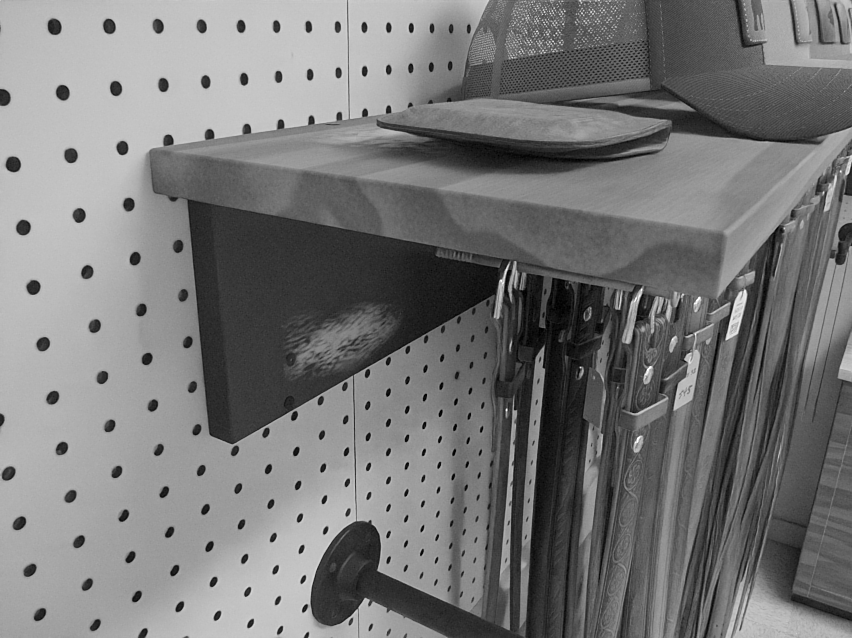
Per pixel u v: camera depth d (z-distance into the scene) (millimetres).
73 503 350
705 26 428
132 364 363
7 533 324
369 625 617
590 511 1046
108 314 346
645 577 651
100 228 333
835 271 2562
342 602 562
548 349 683
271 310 411
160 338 375
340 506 544
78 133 314
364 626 611
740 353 1376
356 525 559
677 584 795
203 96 366
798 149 383
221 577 450
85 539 360
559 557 677
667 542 698
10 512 323
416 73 513
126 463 372
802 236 1142
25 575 341
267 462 465
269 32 393
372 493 578
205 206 363
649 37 425
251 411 414
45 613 354
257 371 412
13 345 309
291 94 417
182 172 336
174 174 339
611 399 579
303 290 430
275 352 421
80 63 308
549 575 670
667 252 230
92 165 323
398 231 282
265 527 476
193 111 363
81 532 357
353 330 479
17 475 323
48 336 322
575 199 256
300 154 333
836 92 414
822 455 2764
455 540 727
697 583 1551
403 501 622
